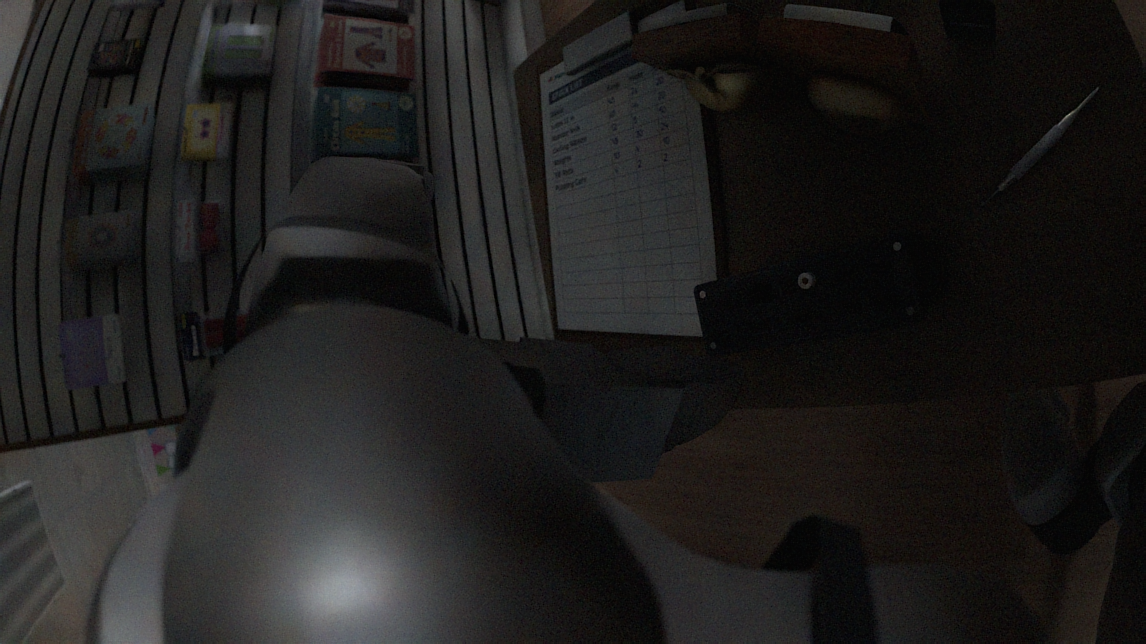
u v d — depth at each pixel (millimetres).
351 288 63
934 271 242
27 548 590
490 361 57
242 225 1033
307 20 1173
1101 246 154
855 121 208
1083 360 168
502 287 1654
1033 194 185
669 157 378
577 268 479
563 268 496
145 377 778
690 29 225
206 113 873
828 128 281
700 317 275
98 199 685
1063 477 257
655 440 104
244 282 1028
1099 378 159
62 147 569
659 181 389
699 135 353
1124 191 136
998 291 211
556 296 510
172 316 859
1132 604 80
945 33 204
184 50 858
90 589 1078
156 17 757
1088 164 152
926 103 199
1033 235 189
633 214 415
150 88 787
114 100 694
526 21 1701
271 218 1100
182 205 830
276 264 61
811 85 217
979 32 168
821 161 289
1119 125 129
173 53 830
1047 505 263
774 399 339
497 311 1641
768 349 339
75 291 626
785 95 299
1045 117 169
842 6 251
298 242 64
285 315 54
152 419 775
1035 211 186
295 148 1159
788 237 317
